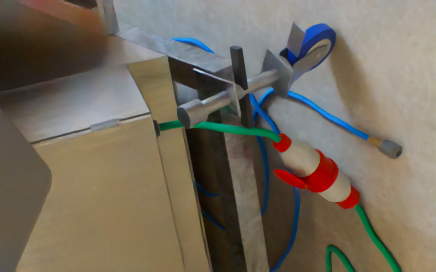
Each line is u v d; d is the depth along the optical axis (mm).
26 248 1390
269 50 1502
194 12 1933
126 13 2226
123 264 1462
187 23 1981
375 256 1746
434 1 1317
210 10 1871
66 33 1808
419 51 1389
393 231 1658
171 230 1458
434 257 1587
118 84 1490
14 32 1871
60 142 1320
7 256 83
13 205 85
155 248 1466
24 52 1734
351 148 1655
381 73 1488
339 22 1524
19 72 1627
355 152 1650
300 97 1707
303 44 1486
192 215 1776
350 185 1634
